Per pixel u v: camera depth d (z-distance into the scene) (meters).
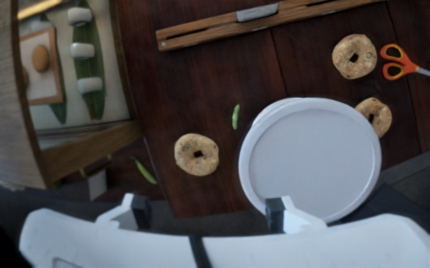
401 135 0.626
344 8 0.635
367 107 0.602
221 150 0.585
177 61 0.606
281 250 0.104
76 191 0.633
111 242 0.087
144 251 0.089
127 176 0.670
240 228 1.492
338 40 0.647
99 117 0.653
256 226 1.504
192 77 0.604
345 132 0.421
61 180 0.617
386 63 0.650
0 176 0.211
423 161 1.665
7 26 0.256
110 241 0.087
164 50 0.586
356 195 0.406
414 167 1.654
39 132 0.608
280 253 0.102
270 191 0.396
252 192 0.391
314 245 0.108
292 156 0.408
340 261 0.096
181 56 0.609
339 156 0.414
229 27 0.593
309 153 0.411
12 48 0.254
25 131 0.238
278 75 0.623
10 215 1.148
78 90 0.610
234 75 0.614
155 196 0.670
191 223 1.464
